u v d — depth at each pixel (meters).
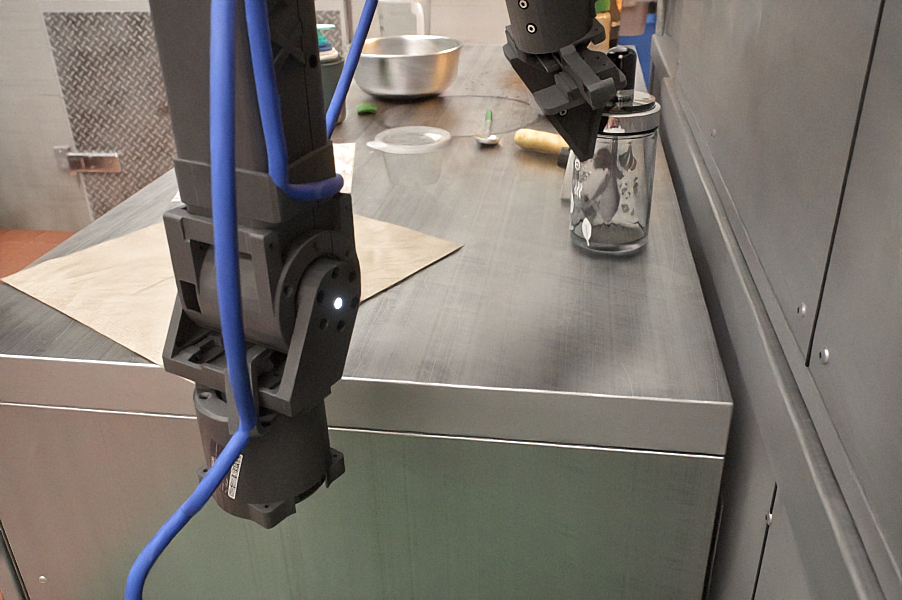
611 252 0.655
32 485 0.583
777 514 0.419
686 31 0.912
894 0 0.303
